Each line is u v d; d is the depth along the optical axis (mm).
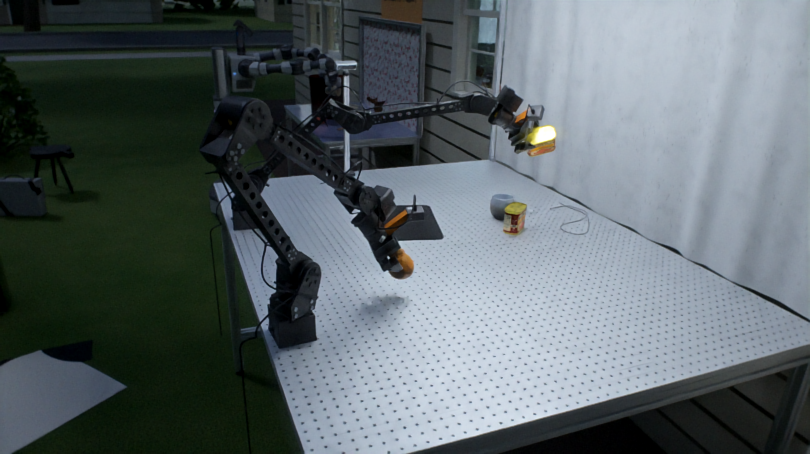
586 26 2171
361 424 1114
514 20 2626
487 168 2763
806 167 1486
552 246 1925
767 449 1597
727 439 2063
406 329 1432
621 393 1217
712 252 1781
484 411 1157
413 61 4301
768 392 1888
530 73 2543
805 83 1456
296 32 8296
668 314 1526
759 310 1555
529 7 2493
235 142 1081
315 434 1085
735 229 1689
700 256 1820
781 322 1498
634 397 1228
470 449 1118
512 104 1857
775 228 1585
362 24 5284
